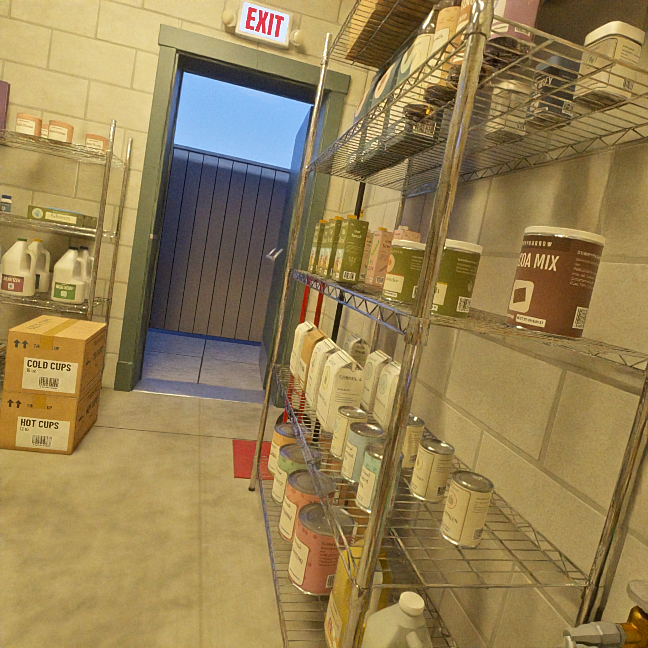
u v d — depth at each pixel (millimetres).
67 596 1236
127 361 2850
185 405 2831
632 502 755
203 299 4763
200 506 1788
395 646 797
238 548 1579
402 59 1291
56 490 1709
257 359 4360
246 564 1505
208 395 3077
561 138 1060
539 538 944
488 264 1281
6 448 1924
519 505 1017
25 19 2467
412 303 882
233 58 2700
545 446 970
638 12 886
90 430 2254
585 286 730
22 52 2490
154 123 2669
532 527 930
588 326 904
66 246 2696
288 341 3050
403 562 1497
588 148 972
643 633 519
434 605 1281
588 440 862
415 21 1407
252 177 4674
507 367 1133
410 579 1334
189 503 1794
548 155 1054
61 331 1988
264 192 4724
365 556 654
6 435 1915
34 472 1798
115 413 2514
